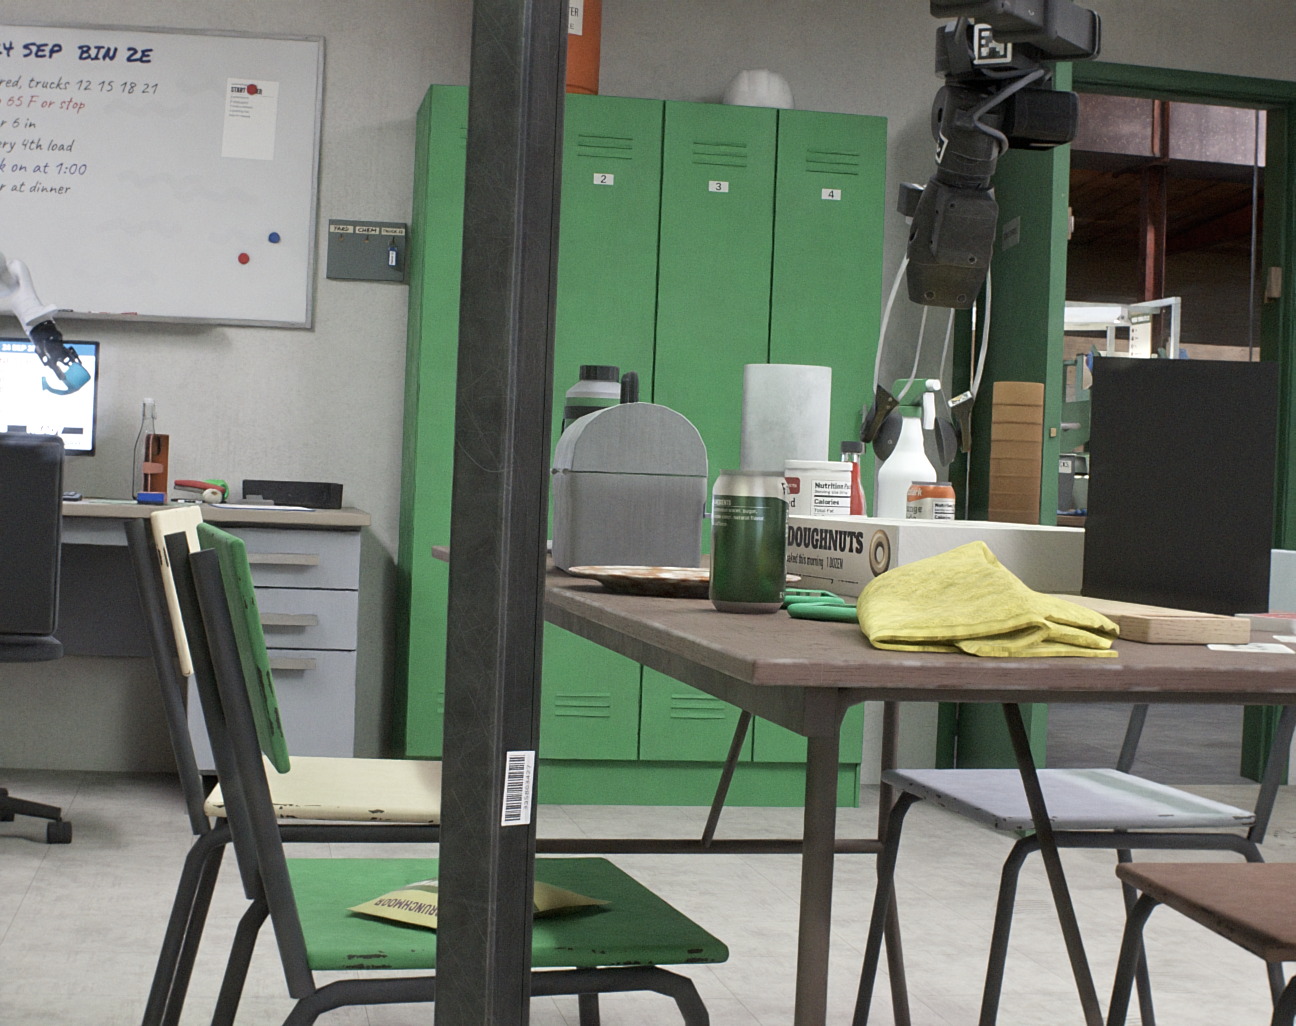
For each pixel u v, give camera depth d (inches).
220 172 225.39
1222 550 76.24
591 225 214.85
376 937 68.99
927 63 239.79
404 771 107.60
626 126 215.28
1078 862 192.88
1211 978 146.68
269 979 136.91
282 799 96.72
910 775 113.54
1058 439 202.17
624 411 91.91
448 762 41.95
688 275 216.76
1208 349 850.37
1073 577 84.06
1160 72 244.50
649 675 216.93
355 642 201.32
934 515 114.39
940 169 62.96
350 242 227.91
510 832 41.71
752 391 119.80
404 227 228.92
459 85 230.30
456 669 41.86
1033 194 210.74
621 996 136.87
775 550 71.93
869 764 240.31
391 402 229.75
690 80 234.90
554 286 42.18
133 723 225.49
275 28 226.57
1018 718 75.69
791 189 218.51
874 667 54.35
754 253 217.95
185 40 224.37
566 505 94.46
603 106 214.81
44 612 173.40
